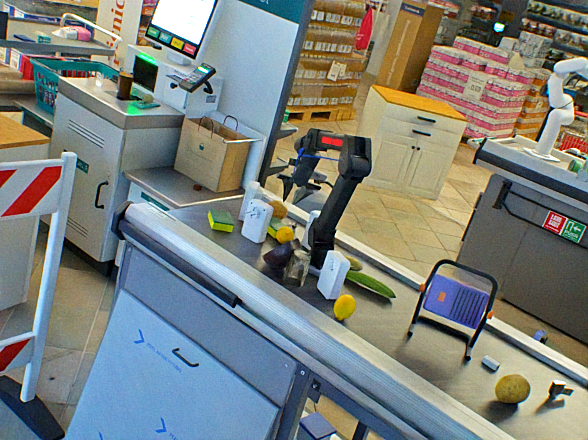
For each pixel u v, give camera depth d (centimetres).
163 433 215.9
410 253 489.9
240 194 334.3
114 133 315.5
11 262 291.1
